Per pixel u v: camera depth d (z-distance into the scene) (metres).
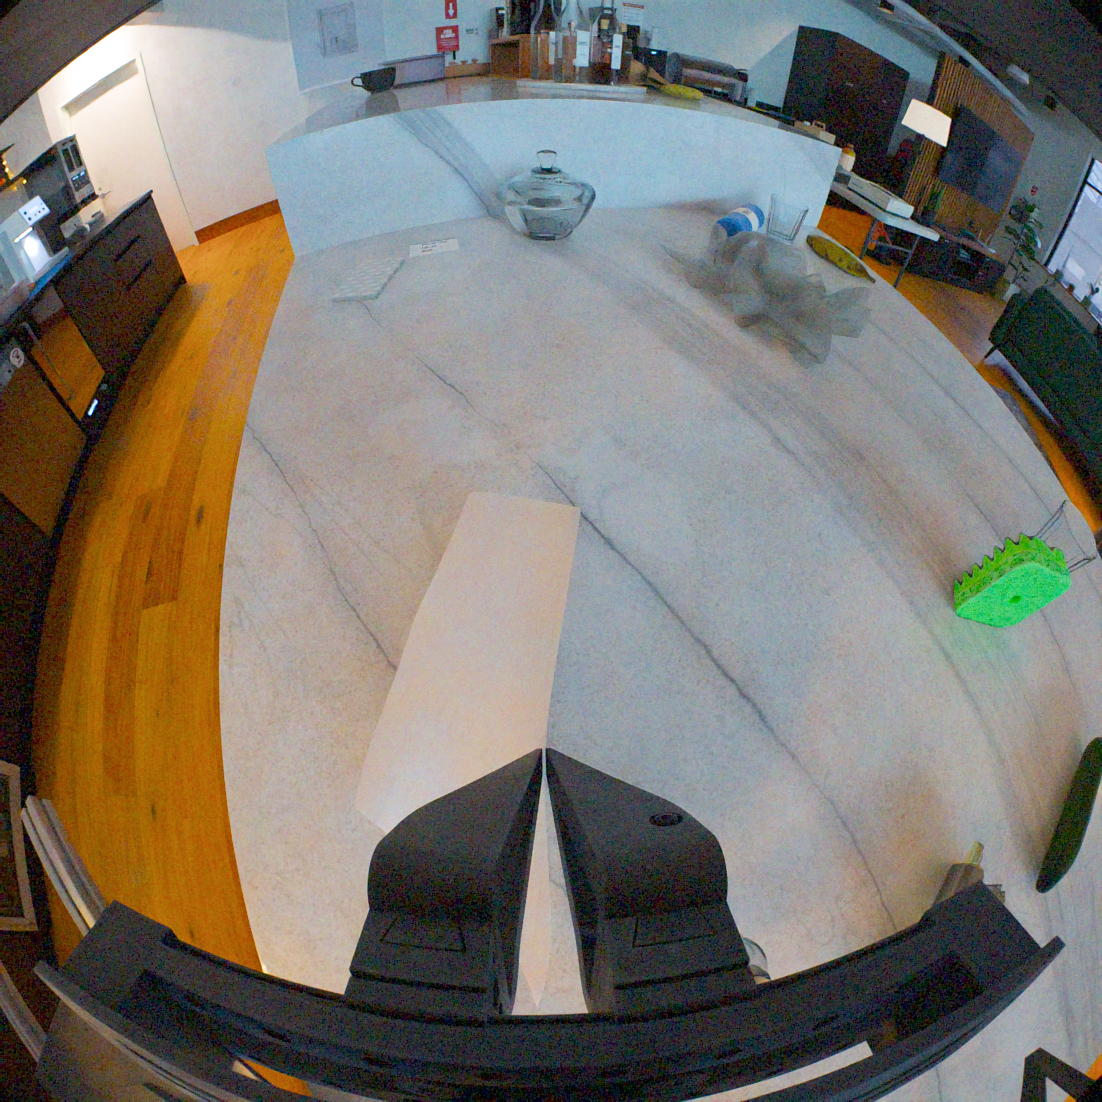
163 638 1.157
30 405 1.063
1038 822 0.211
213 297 2.251
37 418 1.118
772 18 1.970
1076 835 0.167
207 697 1.081
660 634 0.317
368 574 0.336
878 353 0.518
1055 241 2.280
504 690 0.224
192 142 2.074
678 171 0.661
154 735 1.004
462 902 0.055
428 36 2.053
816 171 0.659
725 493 0.378
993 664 0.295
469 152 0.569
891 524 0.369
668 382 0.447
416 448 0.397
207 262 2.627
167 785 0.937
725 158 0.639
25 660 0.951
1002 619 0.299
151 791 0.918
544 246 0.608
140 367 1.918
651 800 0.081
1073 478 1.686
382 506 0.366
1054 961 0.119
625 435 0.408
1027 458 0.444
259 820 0.242
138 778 0.930
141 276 1.851
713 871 0.057
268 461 0.392
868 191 1.499
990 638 0.308
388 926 0.052
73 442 1.384
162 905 0.750
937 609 0.324
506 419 0.415
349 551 0.345
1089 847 0.174
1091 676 0.274
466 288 0.538
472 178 0.613
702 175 0.671
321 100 2.290
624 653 0.310
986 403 0.498
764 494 0.379
